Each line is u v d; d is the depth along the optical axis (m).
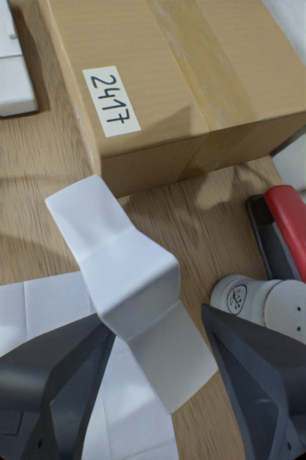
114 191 0.199
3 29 0.225
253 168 0.265
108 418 0.170
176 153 0.170
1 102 0.205
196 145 0.169
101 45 0.160
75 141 0.233
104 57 0.157
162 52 0.169
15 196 0.205
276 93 0.180
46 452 0.058
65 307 0.187
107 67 0.155
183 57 0.171
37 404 0.057
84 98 0.144
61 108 0.241
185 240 0.224
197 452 0.173
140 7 0.180
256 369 0.069
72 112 0.242
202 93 0.164
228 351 0.103
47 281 0.190
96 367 0.098
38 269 0.191
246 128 0.172
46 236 0.200
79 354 0.078
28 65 0.250
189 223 0.230
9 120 0.226
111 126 0.141
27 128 0.227
